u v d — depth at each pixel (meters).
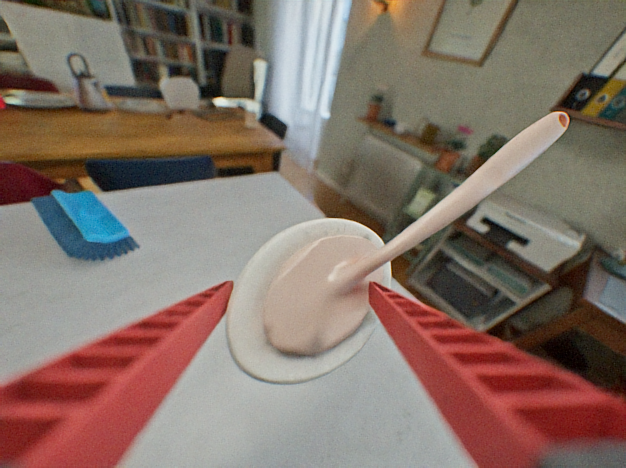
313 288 0.144
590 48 1.003
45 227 0.550
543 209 1.296
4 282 0.433
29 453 0.051
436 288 1.557
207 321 0.112
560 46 1.067
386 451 0.352
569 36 1.038
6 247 0.489
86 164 0.782
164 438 0.316
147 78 2.588
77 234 0.470
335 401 0.390
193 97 1.460
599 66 0.860
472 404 0.061
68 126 0.979
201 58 2.743
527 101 1.213
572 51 1.044
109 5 2.198
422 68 1.564
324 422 0.365
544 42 1.102
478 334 0.089
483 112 1.376
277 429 0.347
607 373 1.289
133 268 0.511
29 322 0.390
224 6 2.594
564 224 1.197
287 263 0.142
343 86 2.138
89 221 0.500
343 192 2.577
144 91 1.560
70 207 0.506
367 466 0.334
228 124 1.408
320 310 0.143
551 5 1.050
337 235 0.161
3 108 0.993
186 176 0.948
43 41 2.001
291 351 0.133
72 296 0.438
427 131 1.524
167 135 1.105
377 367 0.448
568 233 1.070
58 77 2.180
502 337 1.497
